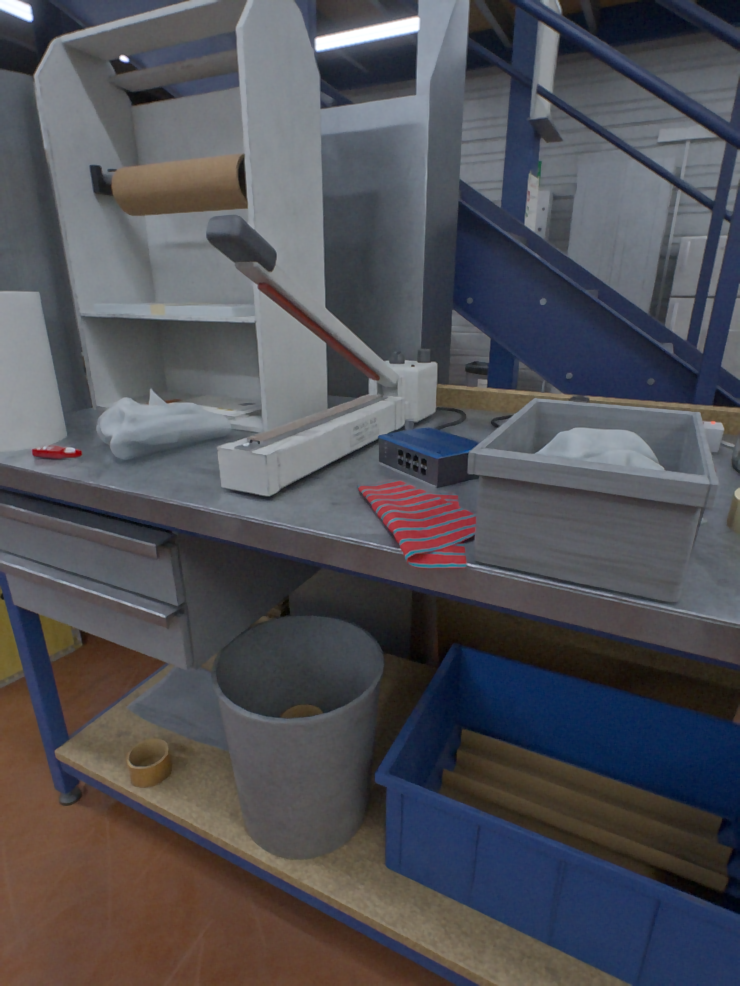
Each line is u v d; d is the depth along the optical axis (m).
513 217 2.240
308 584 1.715
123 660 1.800
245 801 0.991
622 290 4.044
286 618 1.119
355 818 1.021
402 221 1.238
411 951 0.896
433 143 1.190
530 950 0.864
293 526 0.648
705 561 0.569
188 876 1.142
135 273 1.274
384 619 1.626
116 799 1.184
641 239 3.894
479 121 4.505
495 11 3.734
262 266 0.670
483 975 0.833
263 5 0.857
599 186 3.904
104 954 1.008
